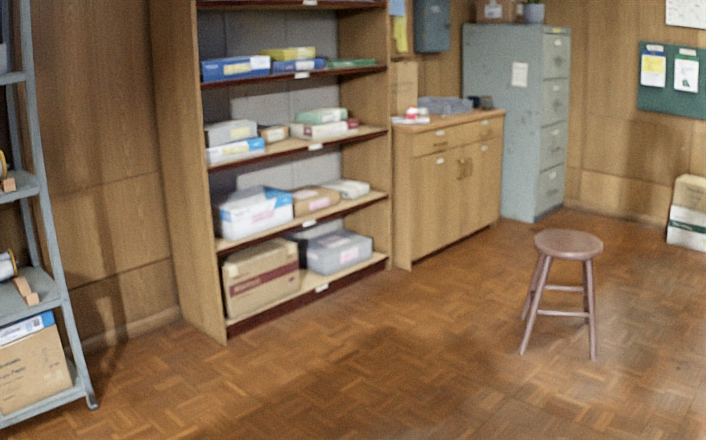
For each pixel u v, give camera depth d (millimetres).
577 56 3732
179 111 2146
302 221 2571
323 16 2841
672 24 3160
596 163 3844
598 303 2624
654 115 3441
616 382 1992
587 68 3703
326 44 2898
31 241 1965
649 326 2370
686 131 3303
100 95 2110
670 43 3219
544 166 3695
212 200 2465
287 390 2062
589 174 3903
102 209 2223
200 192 2172
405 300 2751
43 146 1977
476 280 2942
